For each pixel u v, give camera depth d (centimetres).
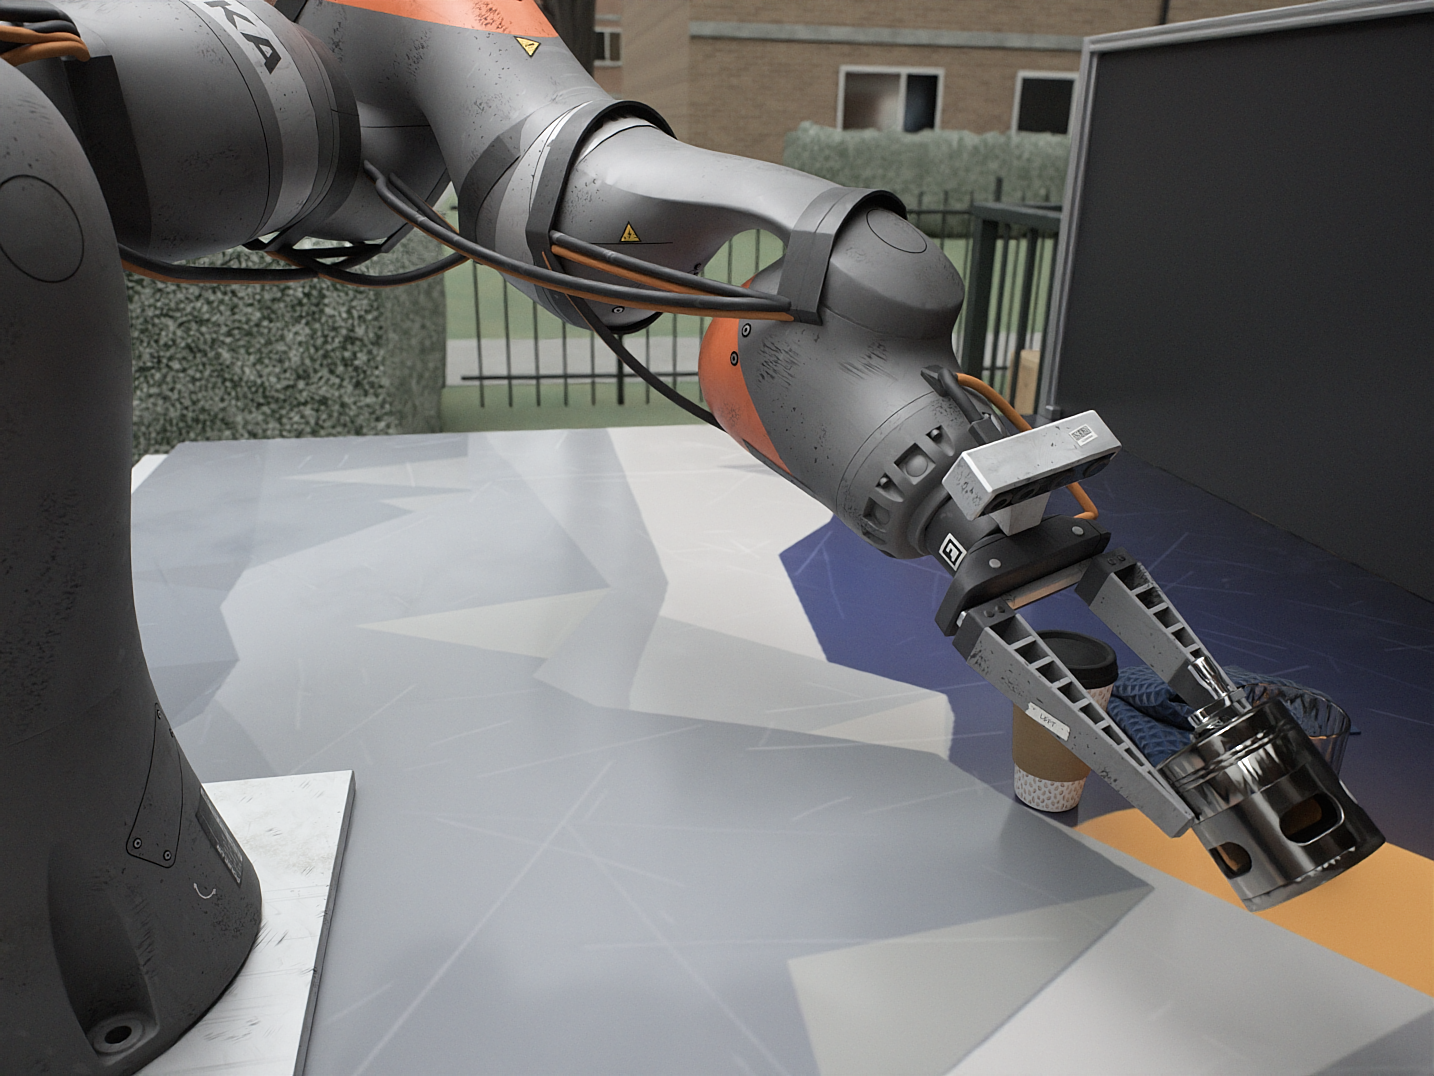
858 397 57.8
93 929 48.5
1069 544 55.3
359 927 59.7
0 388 39.1
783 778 74.3
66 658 45.9
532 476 138.3
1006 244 217.7
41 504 42.2
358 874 63.9
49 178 40.1
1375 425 110.9
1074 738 49.9
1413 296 105.5
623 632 95.6
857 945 59.1
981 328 232.7
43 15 46.8
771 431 61.7
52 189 40.1
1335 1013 55.1
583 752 76.9
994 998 55.6
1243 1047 52.9
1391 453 109.2
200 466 139.6
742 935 59.6
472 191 67.3
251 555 111.0
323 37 70.2
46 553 43.3
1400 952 59.4
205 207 56.2
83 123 50.7
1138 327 150.4
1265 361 126.1
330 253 73.6
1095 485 139.3
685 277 60.3
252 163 56.6
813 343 58.6
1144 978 57.2
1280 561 115.0
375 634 94.2
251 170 56.7
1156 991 56.3
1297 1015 54.9
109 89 51.3
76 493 43.6
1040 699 50.5
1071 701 50.8
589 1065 51.1
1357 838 43.8
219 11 56.4
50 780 46.2
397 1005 54.4
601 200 63.5
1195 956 58.8
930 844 67.7
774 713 82.7
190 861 52.9
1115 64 152.3
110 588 47.8
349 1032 52.7
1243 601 104.7
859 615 99.9
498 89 66.3
